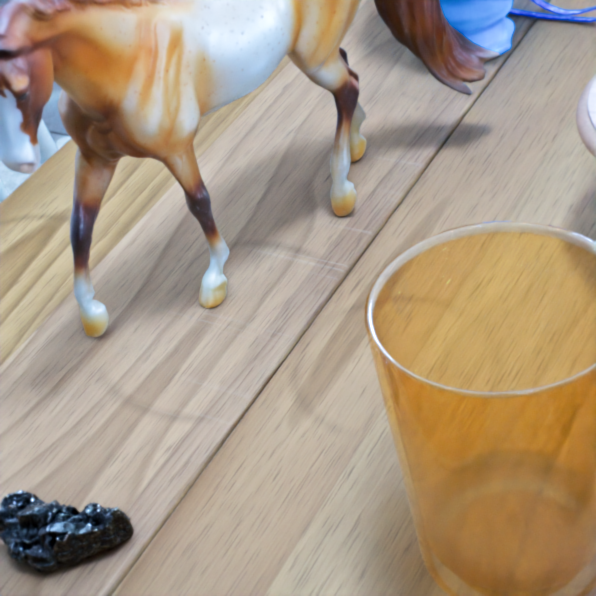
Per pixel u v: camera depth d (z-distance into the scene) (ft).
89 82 1.456
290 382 1.582
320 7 1.611
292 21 1.586
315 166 1.936
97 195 1.617
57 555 1.389
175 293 1.753
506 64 2.075
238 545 1.398
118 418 1.581
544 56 2.075
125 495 1.481
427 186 1.852
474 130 1.944
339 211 1.818
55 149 3.122
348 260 1.750
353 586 1.333
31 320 1.756
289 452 1.492
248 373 1.606
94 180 1.607
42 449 1.560
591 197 1.773
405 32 1.786
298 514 1.419
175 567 1.389
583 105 1.579
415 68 2.110
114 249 1.853
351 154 1.918
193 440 1.531
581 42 2.090
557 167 1.839
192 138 1.567
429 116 1.993
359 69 2.135
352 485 1.439
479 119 1.965
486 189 1.825
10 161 1.388
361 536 1.382
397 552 1.358
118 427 1.569
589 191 1.784
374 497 1.420
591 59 2.046
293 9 1.584
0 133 1.374
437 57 1.816
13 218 1.954
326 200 1.865
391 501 1.412
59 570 1.411
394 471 1.445
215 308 1.715
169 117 1.517
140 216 1.907
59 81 1.446
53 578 1.404
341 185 1.795
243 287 1.740
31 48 1.355
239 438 1.522
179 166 1.576
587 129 1.541
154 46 1.480
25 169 1.400
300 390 1.569
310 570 1.358
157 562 1.398
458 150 1.910
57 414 1.604
